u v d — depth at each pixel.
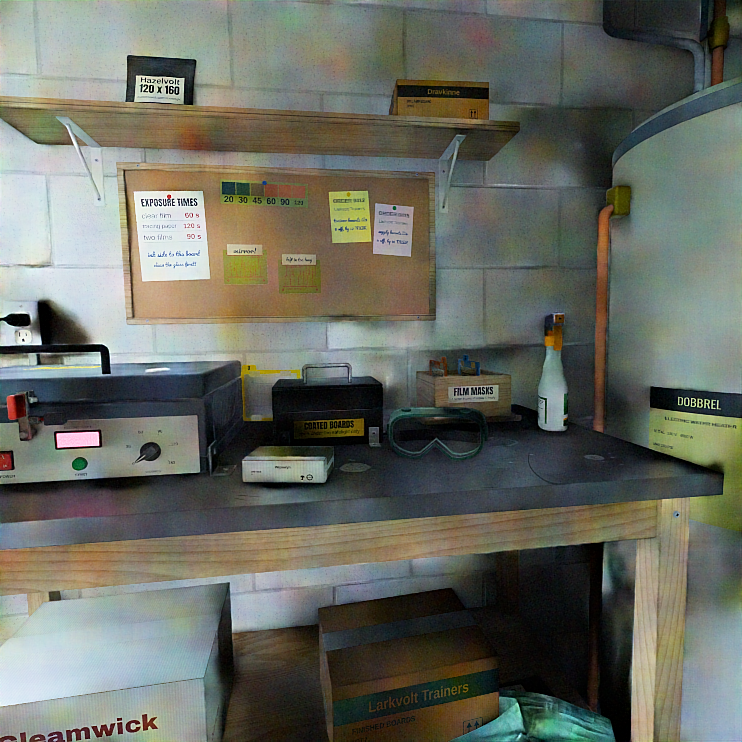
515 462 0.649
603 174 1.159
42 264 0.993
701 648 0.817
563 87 1.126
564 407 0.835
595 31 1.126
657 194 0.840
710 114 0.755
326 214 1.059
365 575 1.155
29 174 0.975
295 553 0.549
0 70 0.952
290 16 1.024
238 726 0.834
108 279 1.014
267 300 1.056
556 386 0.834
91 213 0.998
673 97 1.170
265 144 0.992
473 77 1.093
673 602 0.624
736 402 0.754
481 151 1.052
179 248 1.019
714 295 0.767
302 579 1.133
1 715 0.636
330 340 1.095
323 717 0.851
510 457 0.675
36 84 0.963
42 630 0.800
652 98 1.162
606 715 1.049
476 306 1.140
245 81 1.021
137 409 0.580
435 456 0.688
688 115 0.781
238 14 1.008
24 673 0.697
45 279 0.996
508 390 0.945
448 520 0.574
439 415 0.646
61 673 0.696
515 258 1.144
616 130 1.155
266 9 1.015
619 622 0.980
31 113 0.838
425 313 1.111
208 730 0.700
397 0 1.054
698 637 0.819
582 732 0.802
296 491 0.545
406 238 1.088
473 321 1.142
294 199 1.045
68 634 0.786
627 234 0.921
